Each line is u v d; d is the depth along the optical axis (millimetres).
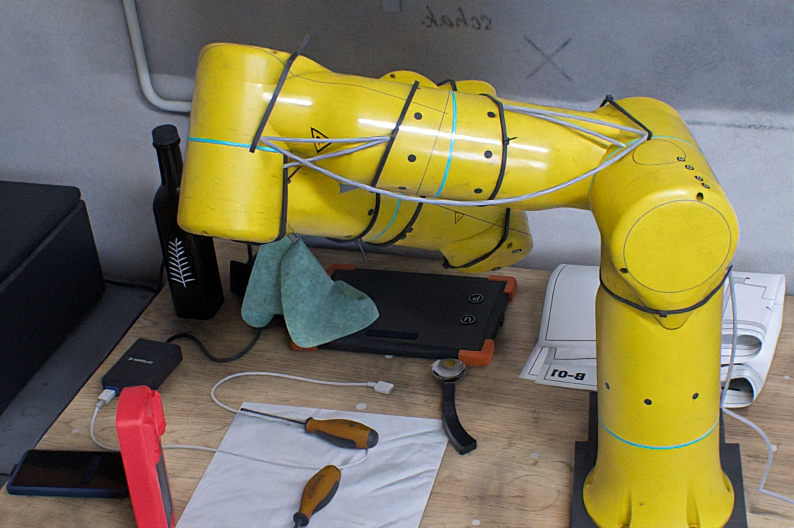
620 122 1401
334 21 1954
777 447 1683
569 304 1893
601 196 1354
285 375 1892
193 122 1357
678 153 1339
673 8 1785
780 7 1740
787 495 1615
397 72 1619
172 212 1936
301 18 1969
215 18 2015
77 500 1729
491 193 1371
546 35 1862
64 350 2175
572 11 1832
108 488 1724
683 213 1291
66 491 1730
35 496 1743
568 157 1368
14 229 2094
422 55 1938
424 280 2027
